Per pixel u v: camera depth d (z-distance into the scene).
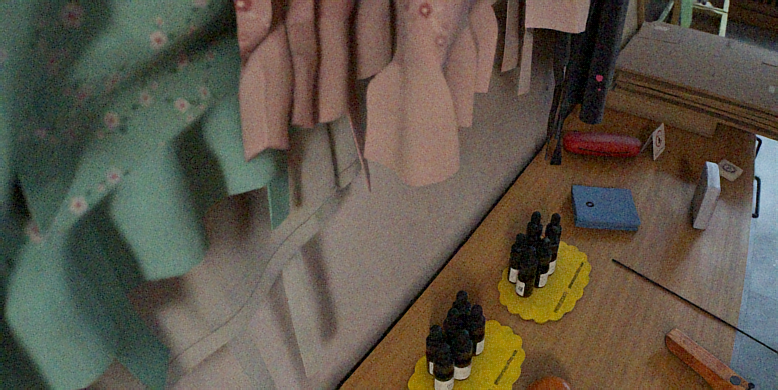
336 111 0.289
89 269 0.181
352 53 0.321
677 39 1.115
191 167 0.239
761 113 0.858
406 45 0.236
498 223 0.805
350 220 0.512
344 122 0.403
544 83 0.906
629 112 1.069
